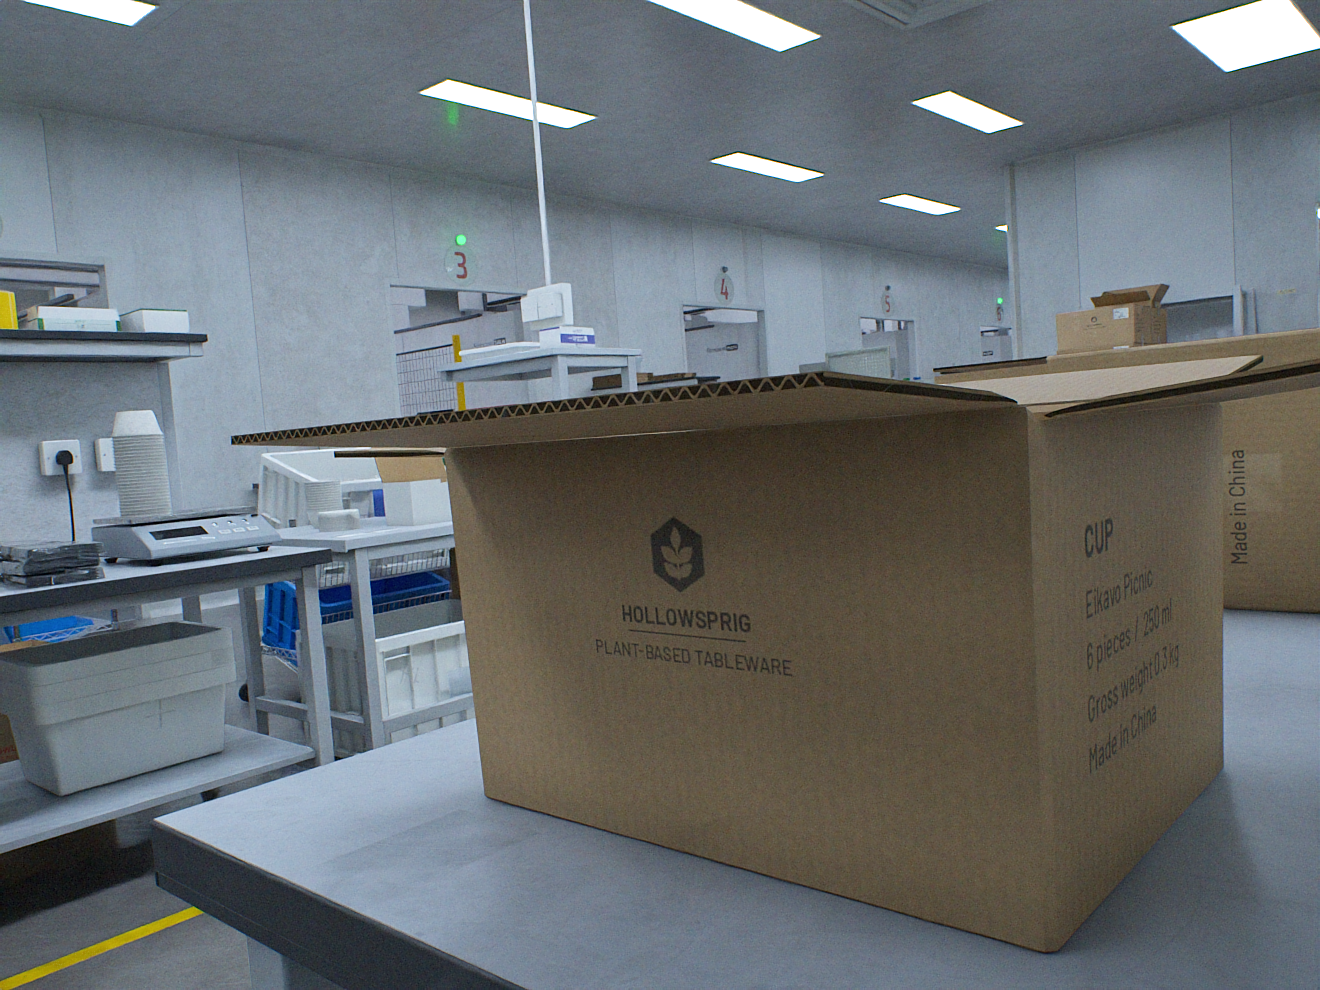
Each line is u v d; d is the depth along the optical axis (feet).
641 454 1.421
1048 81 22.944
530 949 1.222
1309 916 1.169
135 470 8.476
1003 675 1.114
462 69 19.668
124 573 7.796
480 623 1.702
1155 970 1.081
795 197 32.864
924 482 1.148
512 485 1.606
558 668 1.588
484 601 1.688
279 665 15.649
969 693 1.143
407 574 13.669
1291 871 1.281
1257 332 26.684
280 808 1.780
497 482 1.629
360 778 1.914
